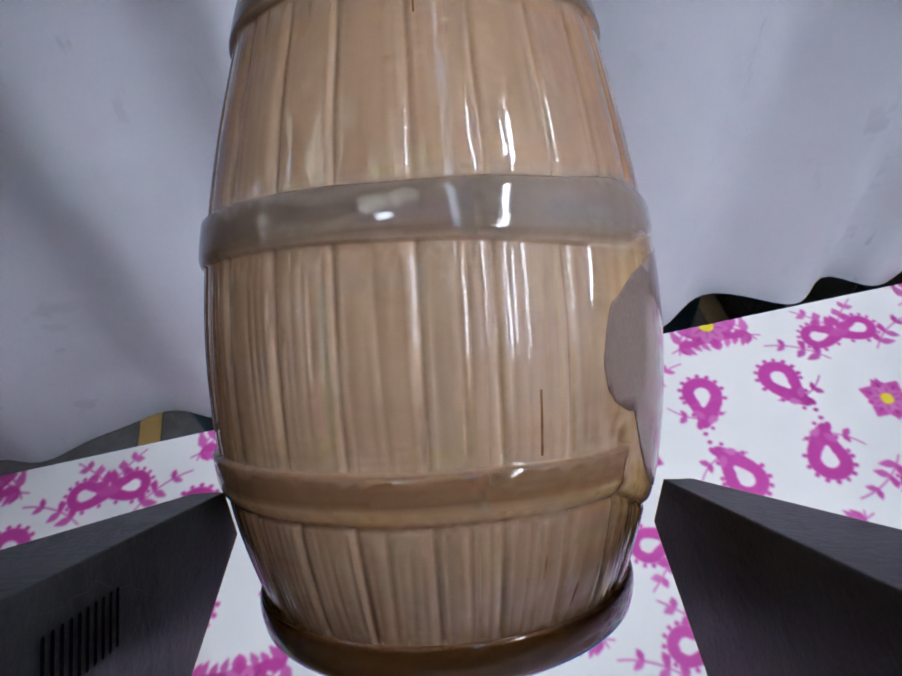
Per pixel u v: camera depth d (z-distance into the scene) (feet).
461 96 0.286
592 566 0.317
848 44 1.328
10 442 1.681
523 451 0.284
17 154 1.120
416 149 0.280
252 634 1.462
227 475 0.327
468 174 0.280
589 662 1.381
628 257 0.316
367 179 0.280
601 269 0.300
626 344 0.309
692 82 1.268
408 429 0.277
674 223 1.559
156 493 1.688
